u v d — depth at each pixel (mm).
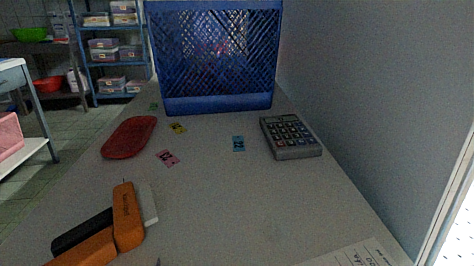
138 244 278
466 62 237
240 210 329
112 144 465
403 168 326
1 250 278
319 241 285
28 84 1695
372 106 391
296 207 333
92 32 3016
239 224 308
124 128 525
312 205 336
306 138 462
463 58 239
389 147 353
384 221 369
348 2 455
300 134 472
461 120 244
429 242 297
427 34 281
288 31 881
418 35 294
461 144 244
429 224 286
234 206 336
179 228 303
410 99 310
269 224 308
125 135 512
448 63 256
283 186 372
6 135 1615
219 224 308
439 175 271
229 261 264
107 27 2685
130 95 3012
